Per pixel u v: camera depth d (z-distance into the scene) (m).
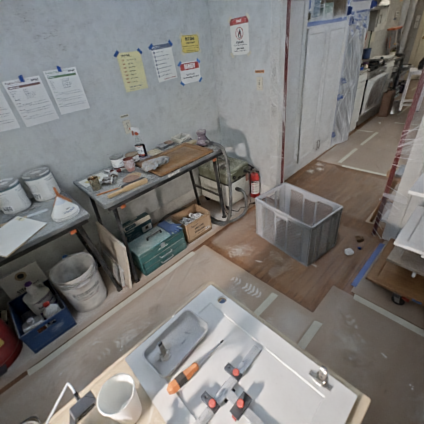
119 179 1.953
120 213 2.490
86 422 0.695
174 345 0.815
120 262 2.067
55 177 1.984
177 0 2.181
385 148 3.664
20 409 1.465
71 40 1.769
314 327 1.643
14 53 1.597
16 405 1.485
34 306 1.834
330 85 3.204
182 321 0.880
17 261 2.000
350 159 3.512
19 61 1.624
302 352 0.774
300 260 2.102
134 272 2.081
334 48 2.968
